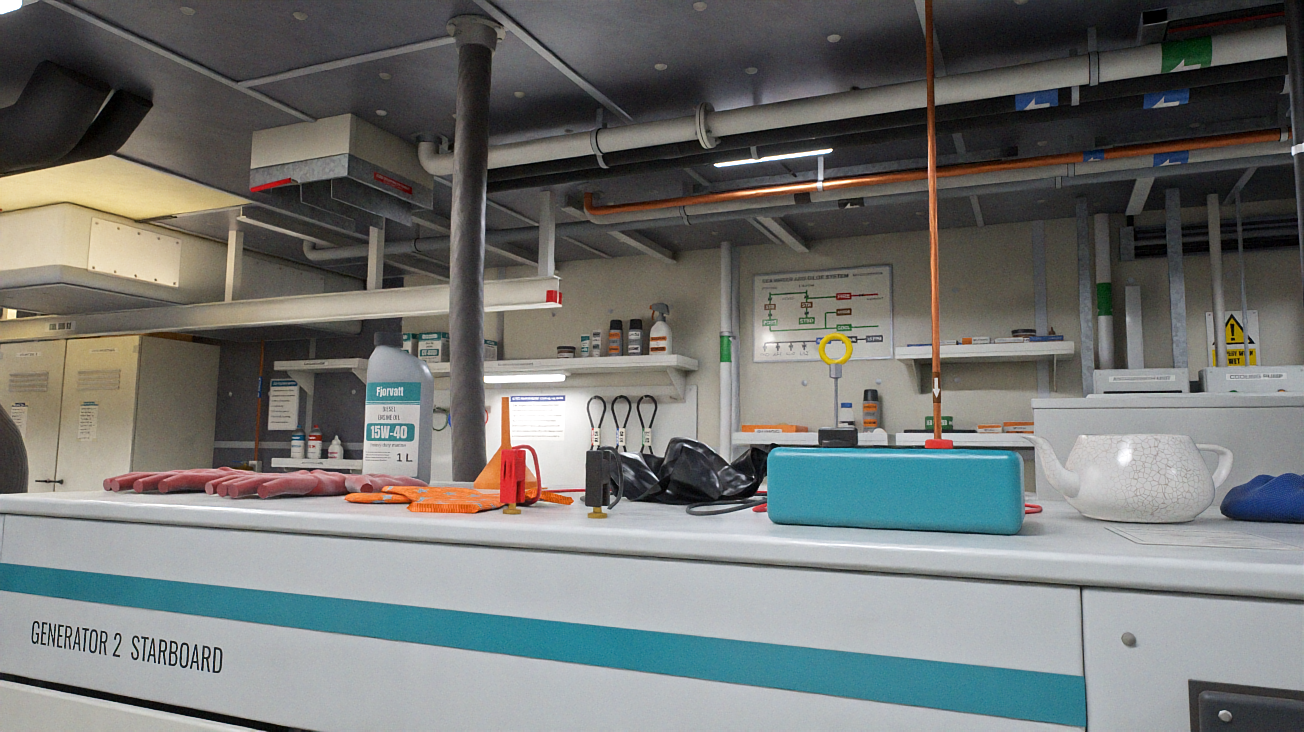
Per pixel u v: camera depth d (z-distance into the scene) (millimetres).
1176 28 1807
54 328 4091
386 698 757
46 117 2077
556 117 2362
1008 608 565
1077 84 1829
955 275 3427
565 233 3187
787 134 2157
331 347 4705
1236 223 3044
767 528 702
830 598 612
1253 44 1682
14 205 3311
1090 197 3022
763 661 626
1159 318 3127
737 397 3739
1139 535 668
